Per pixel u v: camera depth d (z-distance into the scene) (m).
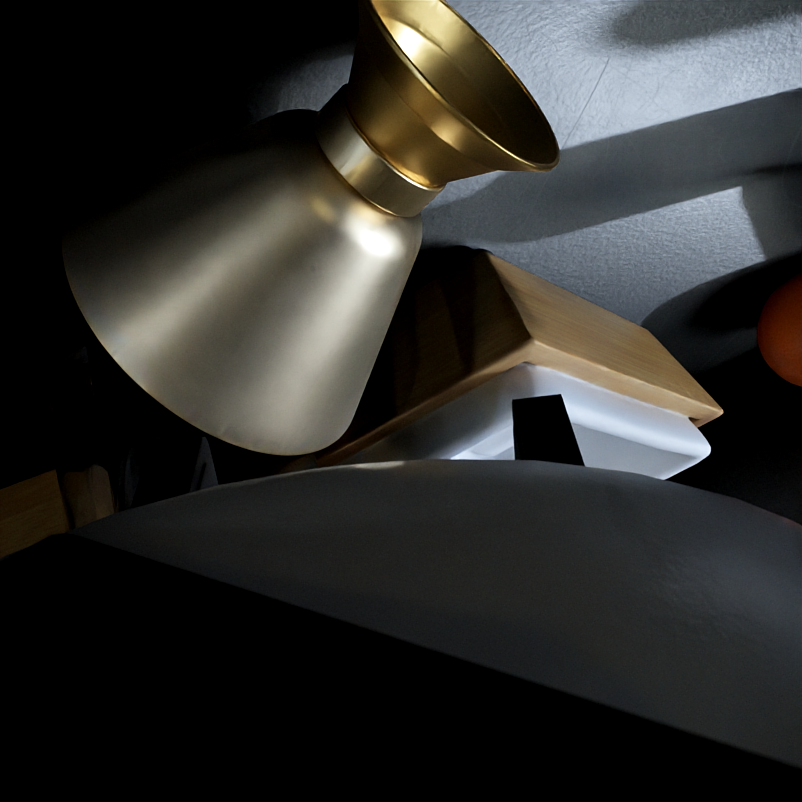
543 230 0.263
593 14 0.194
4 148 0.177
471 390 0.243
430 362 0.246
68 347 0.241
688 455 0.320
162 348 0.159
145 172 0.172
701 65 0.220
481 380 0.239
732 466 0.407
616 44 0.204
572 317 0.272
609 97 0.220
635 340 0.311
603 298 0.313
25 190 0.188
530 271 0.281
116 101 0.175
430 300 0.258
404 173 0.161
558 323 0.256
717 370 0.412
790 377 0.342
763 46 0.221
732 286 0.337
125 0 0.157
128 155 0.188
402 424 0.249
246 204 0.159
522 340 0.231
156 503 0.053
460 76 0.178
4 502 0.289
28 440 0.277
